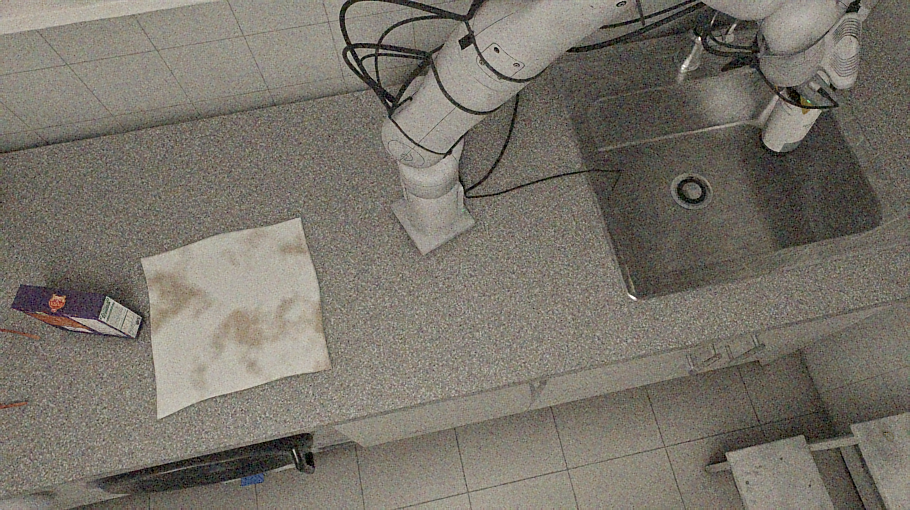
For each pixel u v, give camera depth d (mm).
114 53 1073
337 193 1141
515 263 1090
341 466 1833
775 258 1091
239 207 1130
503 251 1099
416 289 1072
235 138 1184
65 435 984
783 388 1917
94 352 1032
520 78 606
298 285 1071
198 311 1054
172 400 998
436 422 1554
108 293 1070
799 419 1883
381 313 1057
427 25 1169
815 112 973
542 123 1196
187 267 1083
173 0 687
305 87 1255
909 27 1341
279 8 1059
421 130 757
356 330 1046
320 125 1195
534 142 1181
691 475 1824
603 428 1873
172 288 1069
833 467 1833
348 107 1210
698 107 1313
